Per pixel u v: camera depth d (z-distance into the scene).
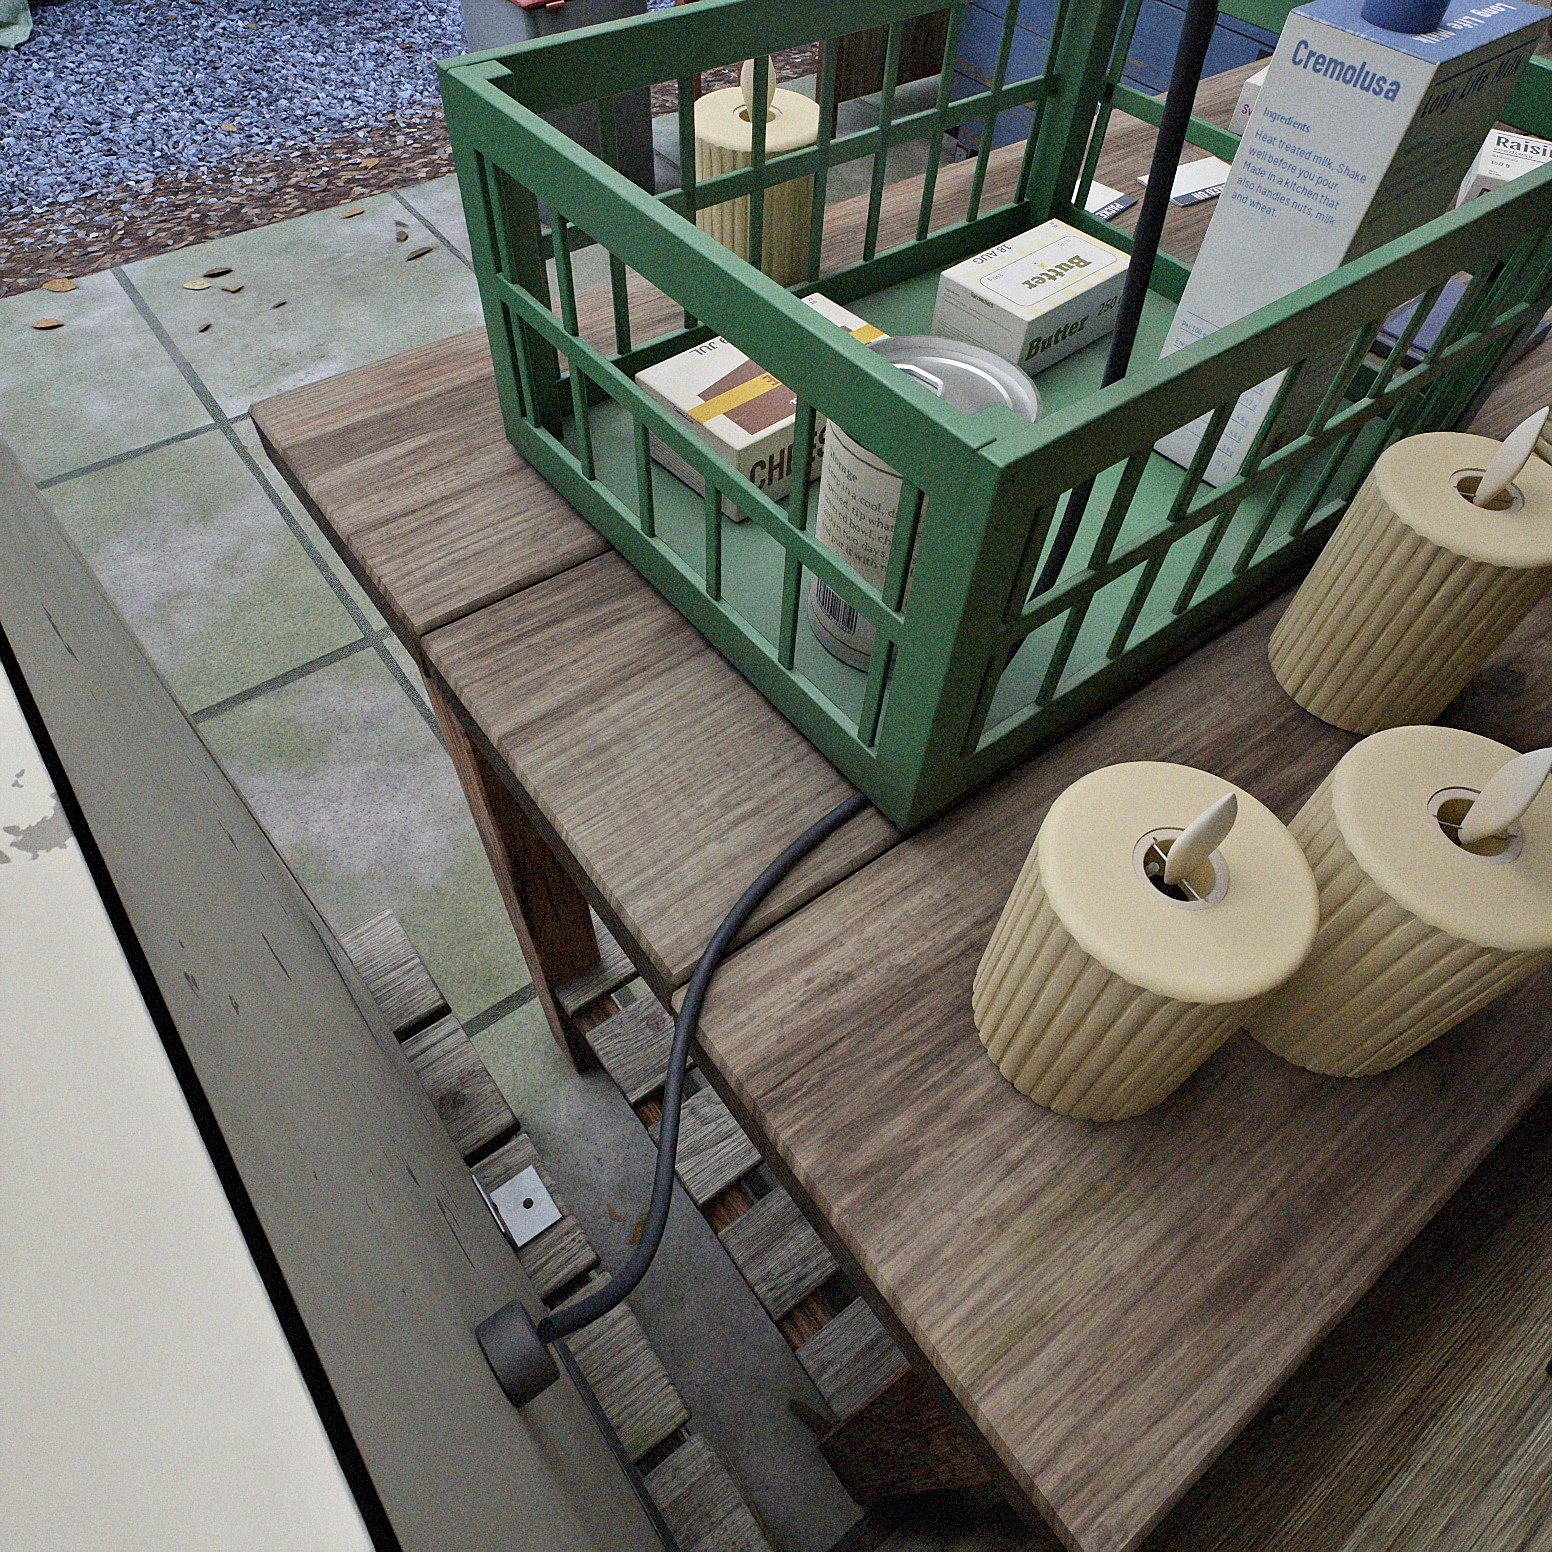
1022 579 0.314
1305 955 0.268
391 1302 0.175
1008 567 0.300
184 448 1.860
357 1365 0.131
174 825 0.247
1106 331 0.599
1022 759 0.430
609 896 0.384
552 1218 0.650
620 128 2.279
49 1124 0.129
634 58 0.431
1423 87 0.373
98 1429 0.111
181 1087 0.133
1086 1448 0.286
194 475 1.818
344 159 2.534
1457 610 0.380
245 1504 0.108
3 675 0.172
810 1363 0.837
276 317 2.116
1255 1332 0.304
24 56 2.832
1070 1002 0.288
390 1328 0.163
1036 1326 0.303
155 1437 0.111
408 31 3.017
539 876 0.861
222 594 1.651
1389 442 0.553
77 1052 0.135
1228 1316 0.307
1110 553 0.344
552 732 0.427
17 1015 0.138
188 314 2.112
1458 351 0.439
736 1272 1.095
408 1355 0.164
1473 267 0.499
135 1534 0.106
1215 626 0.476
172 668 1.557
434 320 2.128
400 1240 0.223
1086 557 0.487
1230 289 0.464
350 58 2.897
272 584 1.667
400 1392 0.145
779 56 2.986
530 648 0.454
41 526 0.343
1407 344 0.395
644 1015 1.007
